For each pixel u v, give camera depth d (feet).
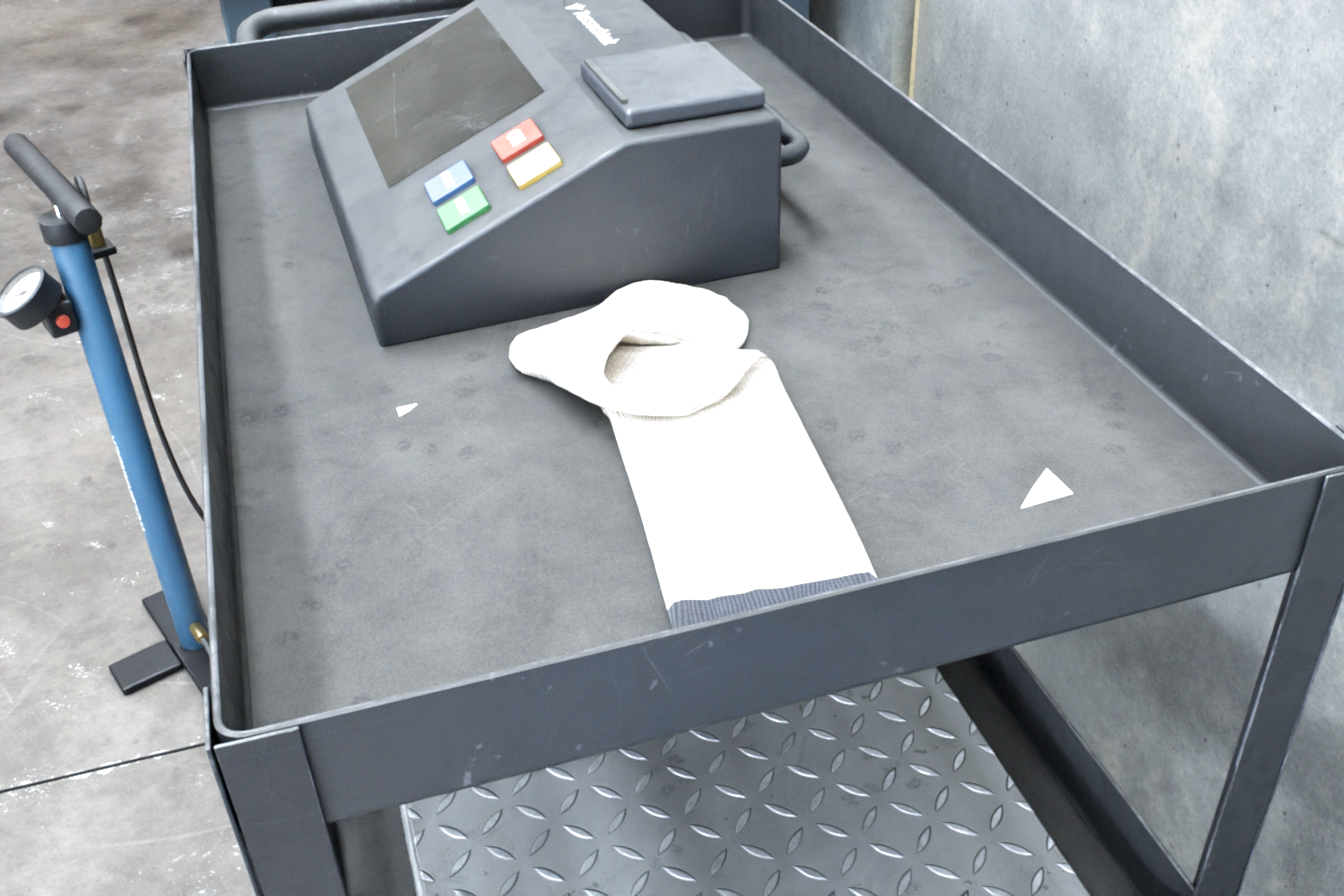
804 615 1.729
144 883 4.762
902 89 4.715
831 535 2.055
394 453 2.318
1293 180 2.890
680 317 2.620
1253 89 2.953
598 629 1.938
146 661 5.647
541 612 1.971
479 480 2.245
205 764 5.217
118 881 4.772
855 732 3.040
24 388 7.563
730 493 2.150
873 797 2.886
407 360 2.571
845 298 2.713
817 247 2.901
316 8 3.905
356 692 1.849
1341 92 2.704
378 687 1.855
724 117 2.637
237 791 1.587
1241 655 3.409
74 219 4.208
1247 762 2.242
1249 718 2.348
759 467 2.205
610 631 1.933
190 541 6.370
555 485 2.226
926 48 4.406
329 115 3.290
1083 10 3.513
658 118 2.600
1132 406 2.361
